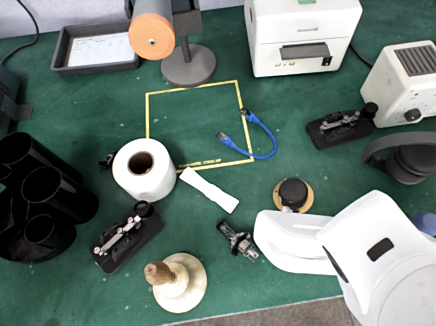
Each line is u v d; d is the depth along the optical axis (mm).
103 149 549
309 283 425
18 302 431
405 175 459
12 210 461
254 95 593
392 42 646
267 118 565
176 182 511
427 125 541
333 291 418
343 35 517
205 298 422
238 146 539
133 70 642
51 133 572
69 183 415
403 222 216
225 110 579
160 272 302
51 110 600
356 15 481
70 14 687
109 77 636
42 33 716
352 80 600
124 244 430
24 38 710
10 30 701
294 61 563
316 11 476
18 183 442
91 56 657
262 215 314
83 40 683
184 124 568
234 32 685
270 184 501
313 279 427
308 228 303
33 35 714
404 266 208
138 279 438
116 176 453
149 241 464
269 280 429
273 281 428
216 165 522
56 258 458
